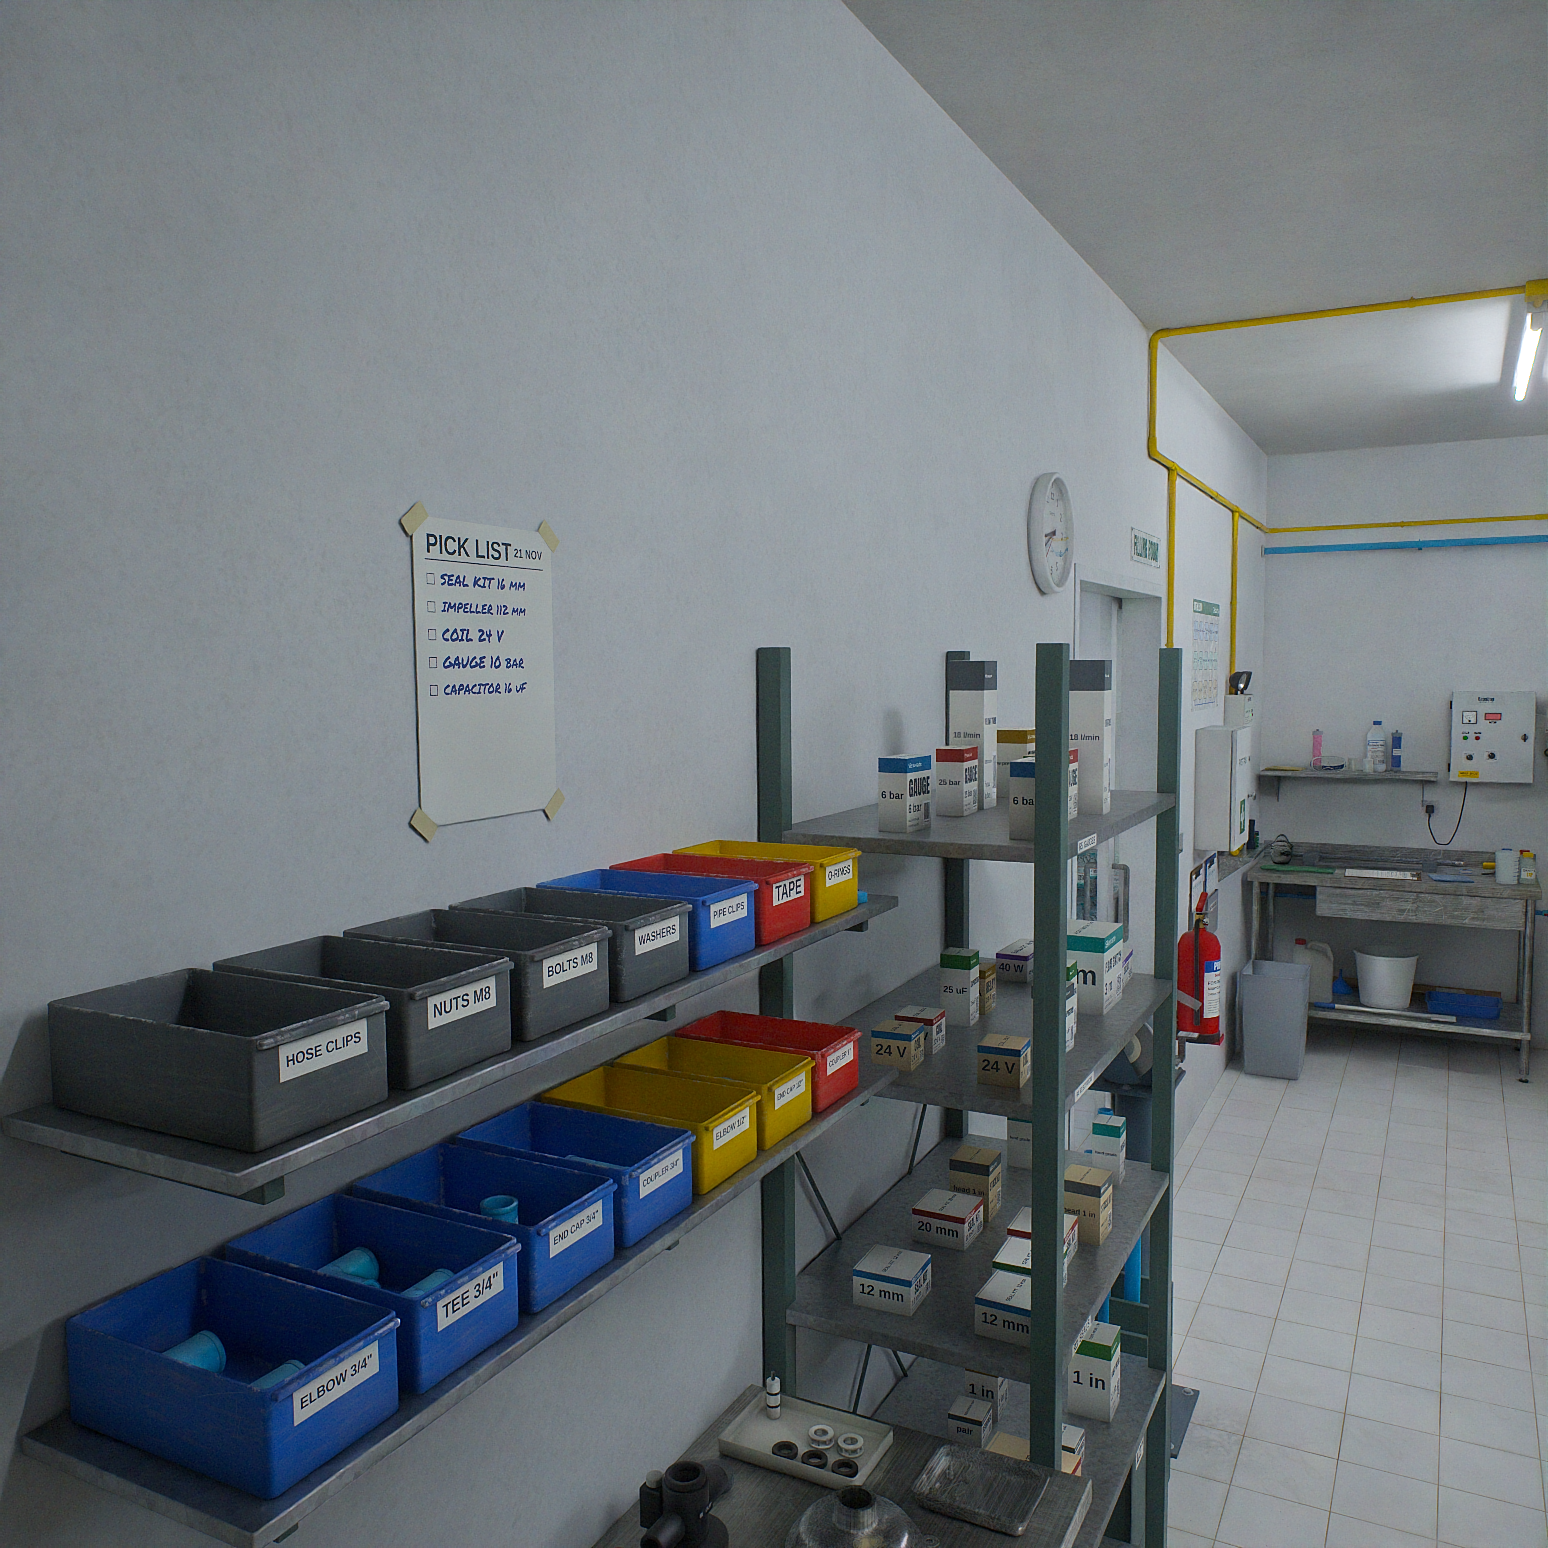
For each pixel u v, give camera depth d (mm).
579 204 1440
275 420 1082
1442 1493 2870
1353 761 6297
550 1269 1090
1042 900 1666
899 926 2344
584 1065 1499
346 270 1145
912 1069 1842
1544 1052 6088
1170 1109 2376
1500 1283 3835
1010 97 2361
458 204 1269
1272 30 2119
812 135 1941
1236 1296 3770
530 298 1370
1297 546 6349
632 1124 1320
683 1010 1690
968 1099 1736
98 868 953
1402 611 6274
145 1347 979
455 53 1259
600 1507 1556
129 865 975
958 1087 1768
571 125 1423
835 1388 2156
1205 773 4937
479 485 1309
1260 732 6591
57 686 921
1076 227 3068
